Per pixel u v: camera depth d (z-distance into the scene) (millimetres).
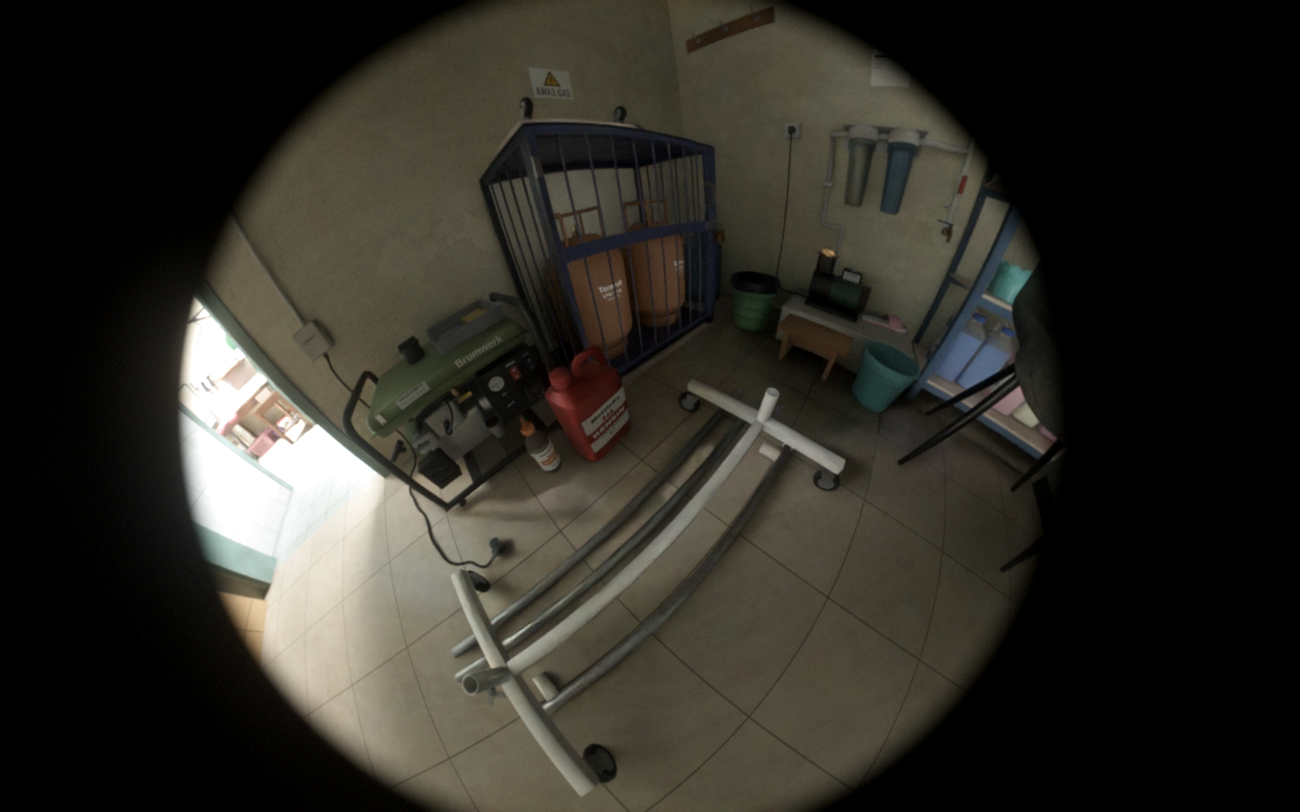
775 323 1119
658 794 134
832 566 374
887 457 504
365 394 603
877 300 760
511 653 352
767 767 136
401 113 247
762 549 450
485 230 653
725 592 405
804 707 198
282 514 633
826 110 386
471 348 511
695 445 665
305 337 361
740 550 461
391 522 608
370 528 590
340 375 510
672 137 476
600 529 538
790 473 562
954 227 320
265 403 944
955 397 408
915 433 520
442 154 405
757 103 531
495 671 232
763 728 193
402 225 457
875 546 364
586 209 687
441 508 639
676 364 967
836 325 742
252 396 1059
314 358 403
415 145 336
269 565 384
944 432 332
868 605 287
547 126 301
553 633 306
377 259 456
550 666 334
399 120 258
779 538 456
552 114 509
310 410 452
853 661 224
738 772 143
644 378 933
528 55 305
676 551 490
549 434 803
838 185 584
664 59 504
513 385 625
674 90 652
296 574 413
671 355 1017
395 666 287
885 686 161
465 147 433
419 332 673
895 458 492
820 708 186
